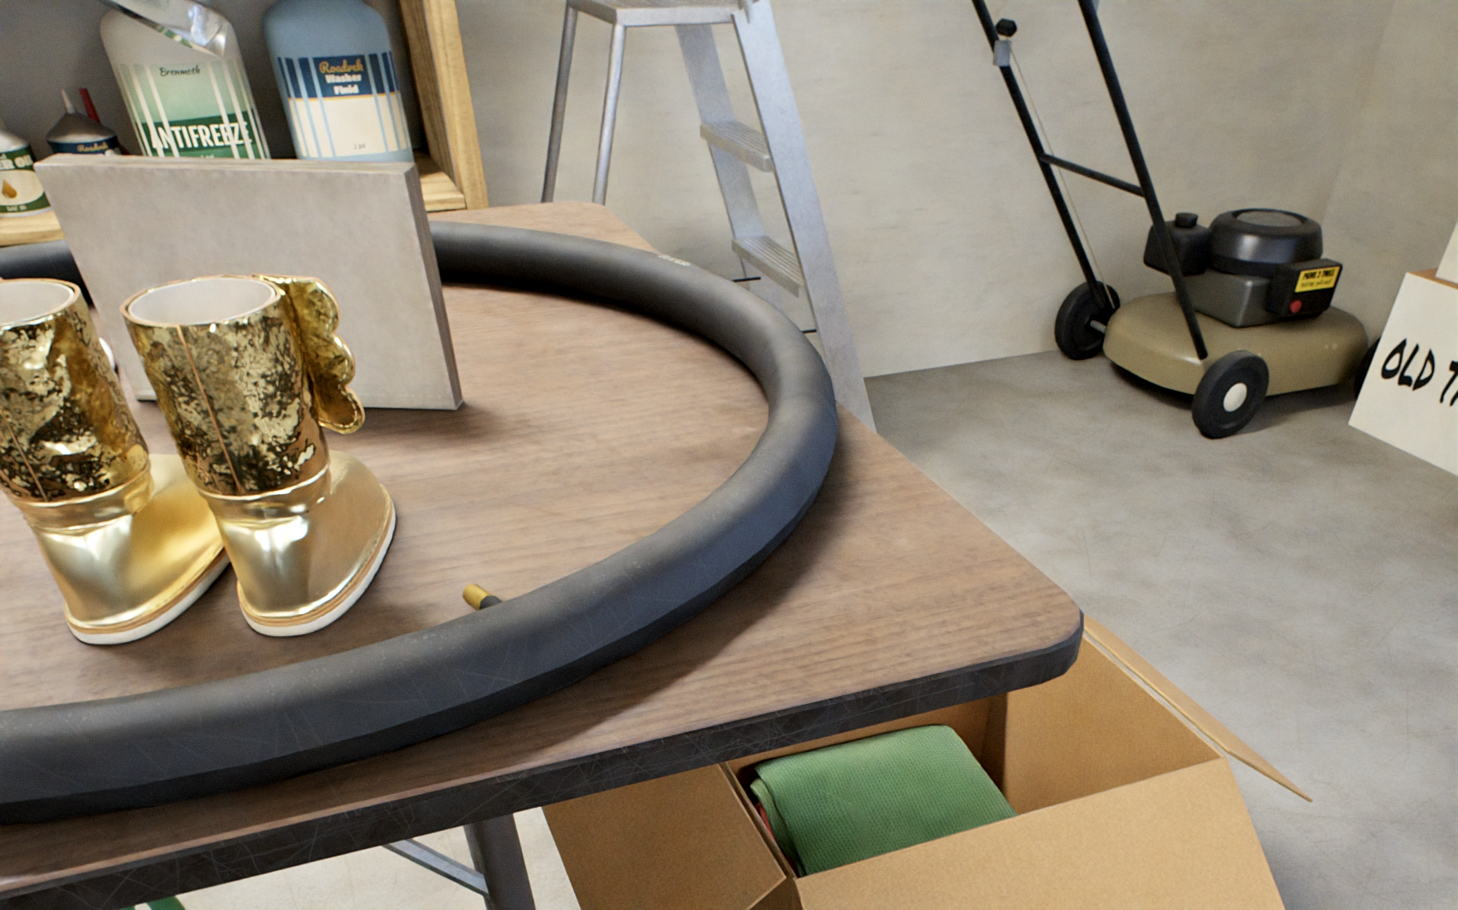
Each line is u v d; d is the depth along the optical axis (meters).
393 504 0.476
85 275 0.517
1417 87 2.563
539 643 0.346
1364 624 1.836
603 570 0.366
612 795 1.062
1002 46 2.119
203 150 1.651
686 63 1.899
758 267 2.044
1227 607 1.874
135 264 0.512
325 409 0.393
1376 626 1.832
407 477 0.497
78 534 0.368
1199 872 0.982
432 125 1.941
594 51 2.021
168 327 0.325
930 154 2.380
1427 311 2.234
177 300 0.358
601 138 1.654
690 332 0.649
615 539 0.454
